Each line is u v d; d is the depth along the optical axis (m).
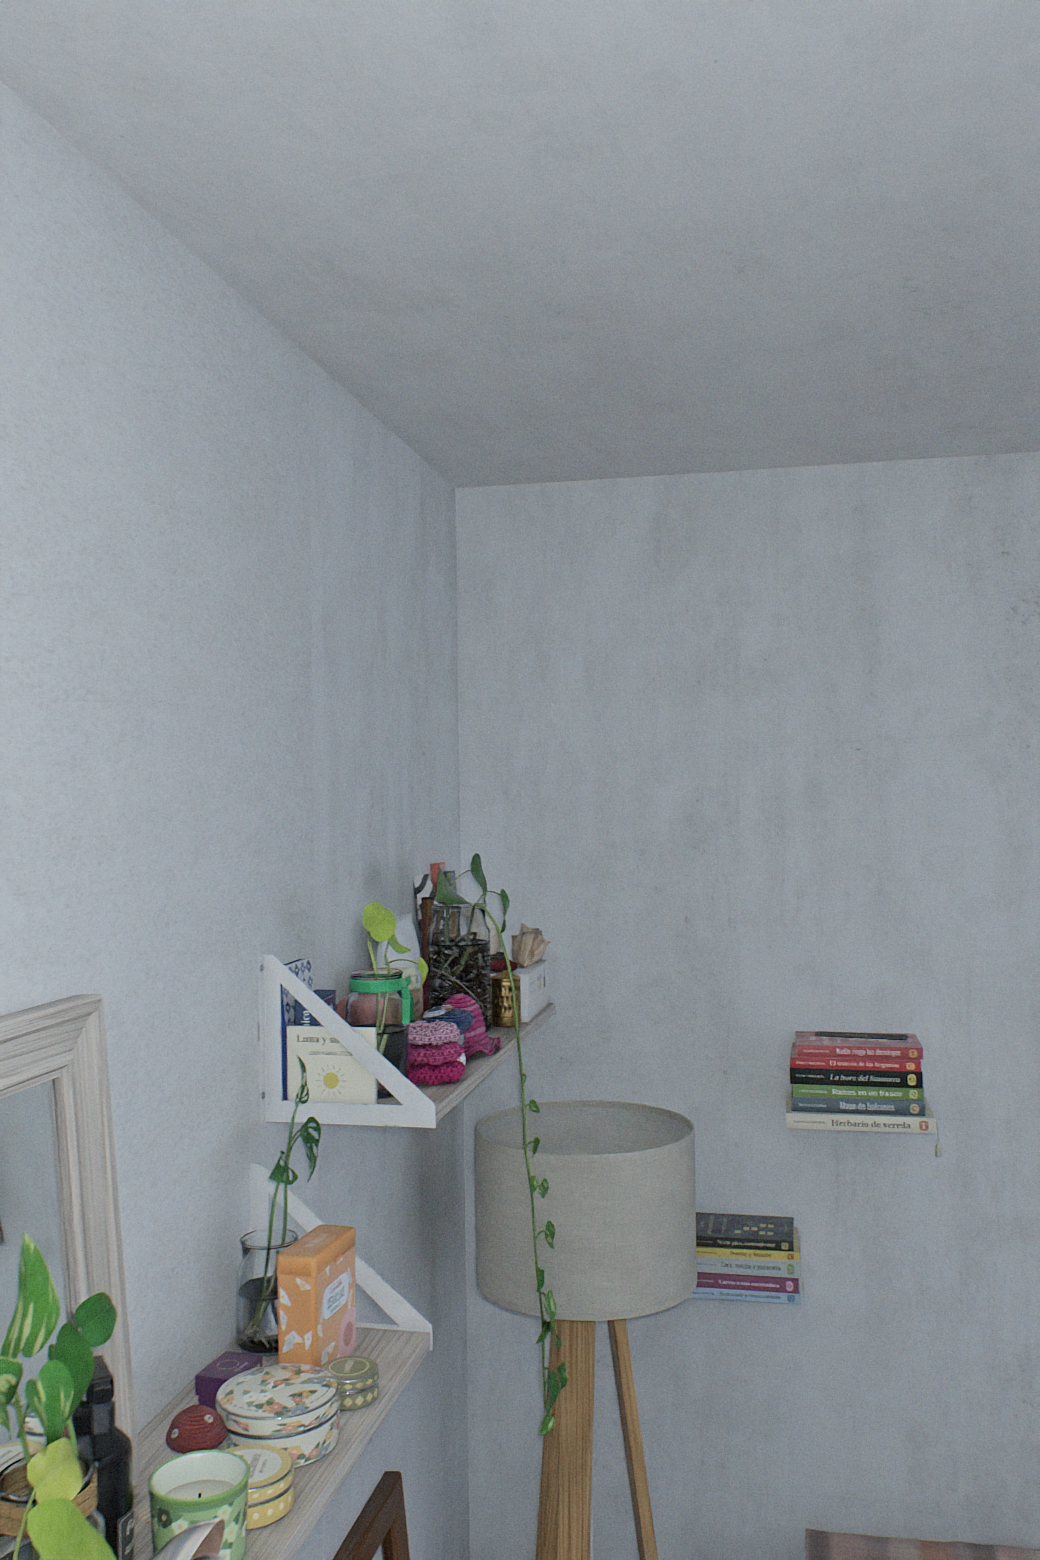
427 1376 2.141
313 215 1.276
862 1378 2.254
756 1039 2.296
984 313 1.565
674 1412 2.319
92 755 1.148
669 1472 2.319
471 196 1.241
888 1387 2.245
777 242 1.354
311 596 1.680
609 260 1.394
